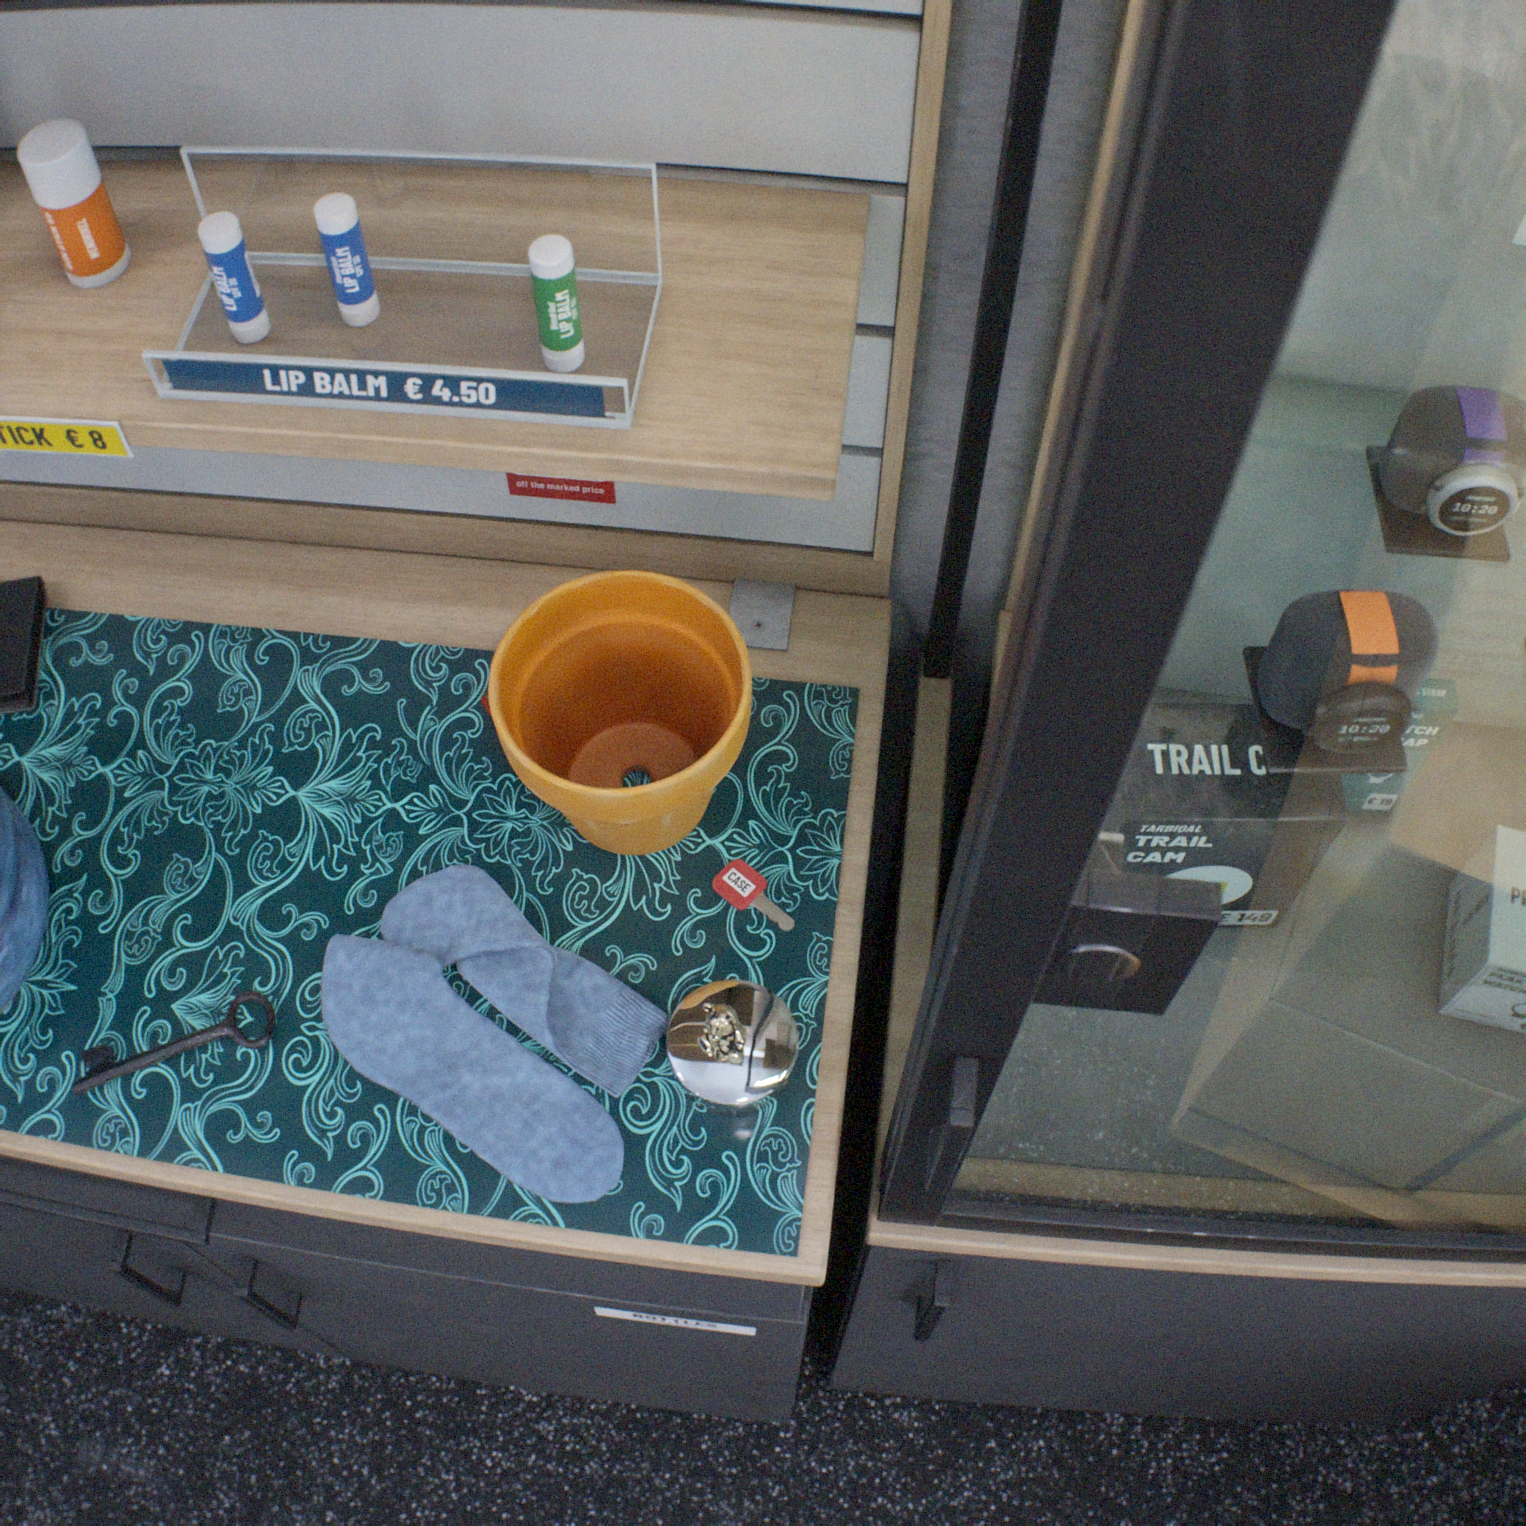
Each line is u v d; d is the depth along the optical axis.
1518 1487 1.556
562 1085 0.899
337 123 0.771
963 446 0.903
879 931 1.585
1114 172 0.317
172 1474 1.561
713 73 0.726
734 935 0.952
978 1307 1.130
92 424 0.706
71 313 0.741
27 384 0.718
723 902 0.963
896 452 0.944
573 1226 0.866
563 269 0.659
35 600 1.042
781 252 0.757
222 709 1.024
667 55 0.720
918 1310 1.111
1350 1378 1.299
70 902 0.955
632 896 0.964
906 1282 1.076
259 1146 0.884
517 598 1.069
